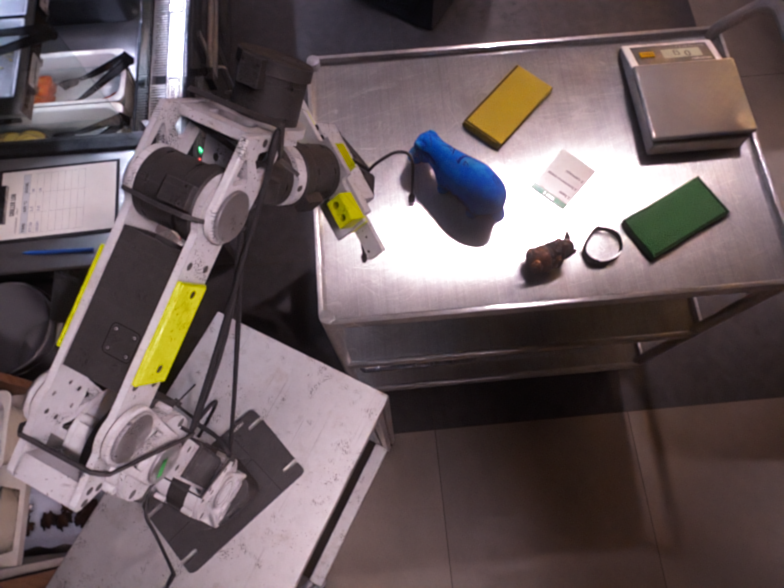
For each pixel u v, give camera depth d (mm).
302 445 865
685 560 1599
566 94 1084
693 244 983
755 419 1724
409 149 1046
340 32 2201
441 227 995
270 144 421
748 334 1810
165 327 405
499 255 977
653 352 1464
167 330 410
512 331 1275
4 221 1167
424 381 1571
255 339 919
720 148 1034
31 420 416
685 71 1034
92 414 472
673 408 1735
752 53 2165
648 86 1023
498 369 1582
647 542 1614
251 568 810
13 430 1170
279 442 857
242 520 821
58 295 1471
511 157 1040
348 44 2182
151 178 398
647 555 1603
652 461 1685
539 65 1106
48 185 1199
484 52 1115
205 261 428
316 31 2203
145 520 821
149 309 407
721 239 986
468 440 1705
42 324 1817
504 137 1034
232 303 468
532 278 964
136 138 1229
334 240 987
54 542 1487
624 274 966
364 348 1263
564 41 1110
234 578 806
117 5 1523
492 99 1061
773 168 2004
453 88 1089
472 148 1046
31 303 1716
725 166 1033
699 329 1242
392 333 1274
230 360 907
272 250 1906
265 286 1864
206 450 596
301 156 519
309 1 2251
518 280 962
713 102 1012
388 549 1609
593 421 1723
